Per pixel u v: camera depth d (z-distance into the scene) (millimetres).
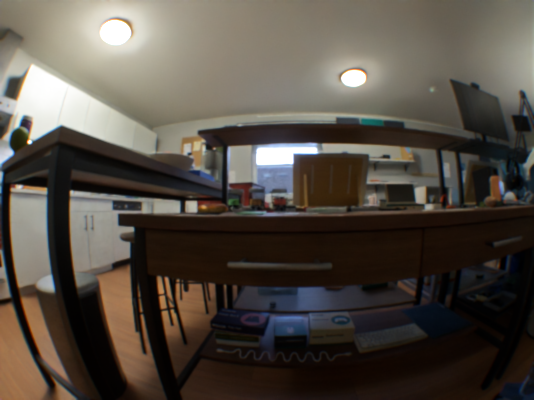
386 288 1135
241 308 1014
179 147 3619
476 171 716
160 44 1568
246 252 368
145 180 542
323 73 2221
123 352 735
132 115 3054
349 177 1072
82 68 1518
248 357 590
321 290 1241
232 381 684
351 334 632
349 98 2775
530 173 684
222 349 630
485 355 411
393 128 713
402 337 566
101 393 226
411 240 331
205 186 1005
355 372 685
